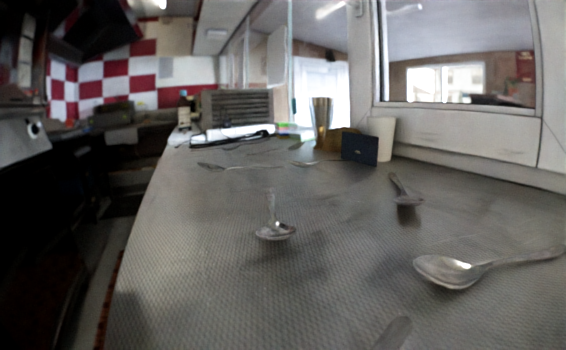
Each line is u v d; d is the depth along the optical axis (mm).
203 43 2391
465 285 135
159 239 216
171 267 174
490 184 364
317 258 205
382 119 531
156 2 2084
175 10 2449
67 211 1105
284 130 958
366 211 300
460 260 180
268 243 229
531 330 85
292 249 219
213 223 265
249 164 554
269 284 168
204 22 1749
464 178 409
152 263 174
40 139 607
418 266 155
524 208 256
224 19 1757
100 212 1696
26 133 502
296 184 412
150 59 2571
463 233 224
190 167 525
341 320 132
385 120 531
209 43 2429
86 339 480
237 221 274
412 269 179
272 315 136
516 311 106
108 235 1353
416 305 138
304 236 243
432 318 123
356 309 141
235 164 555
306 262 199
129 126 2102
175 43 2722
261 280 172
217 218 278
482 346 90
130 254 179
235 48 3253
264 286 165
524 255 152
